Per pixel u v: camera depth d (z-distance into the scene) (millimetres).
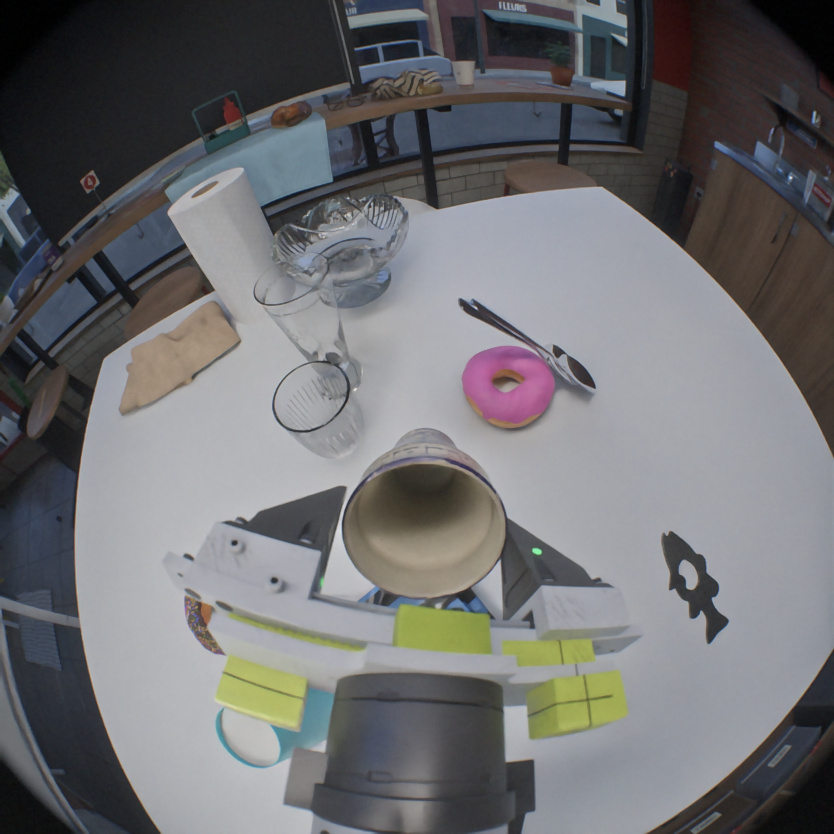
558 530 318
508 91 758
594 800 155
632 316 436
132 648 285
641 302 448
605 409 373
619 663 240
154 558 349
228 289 455
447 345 446
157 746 209
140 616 309
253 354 489
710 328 410
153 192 744
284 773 211
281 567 106
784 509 260
